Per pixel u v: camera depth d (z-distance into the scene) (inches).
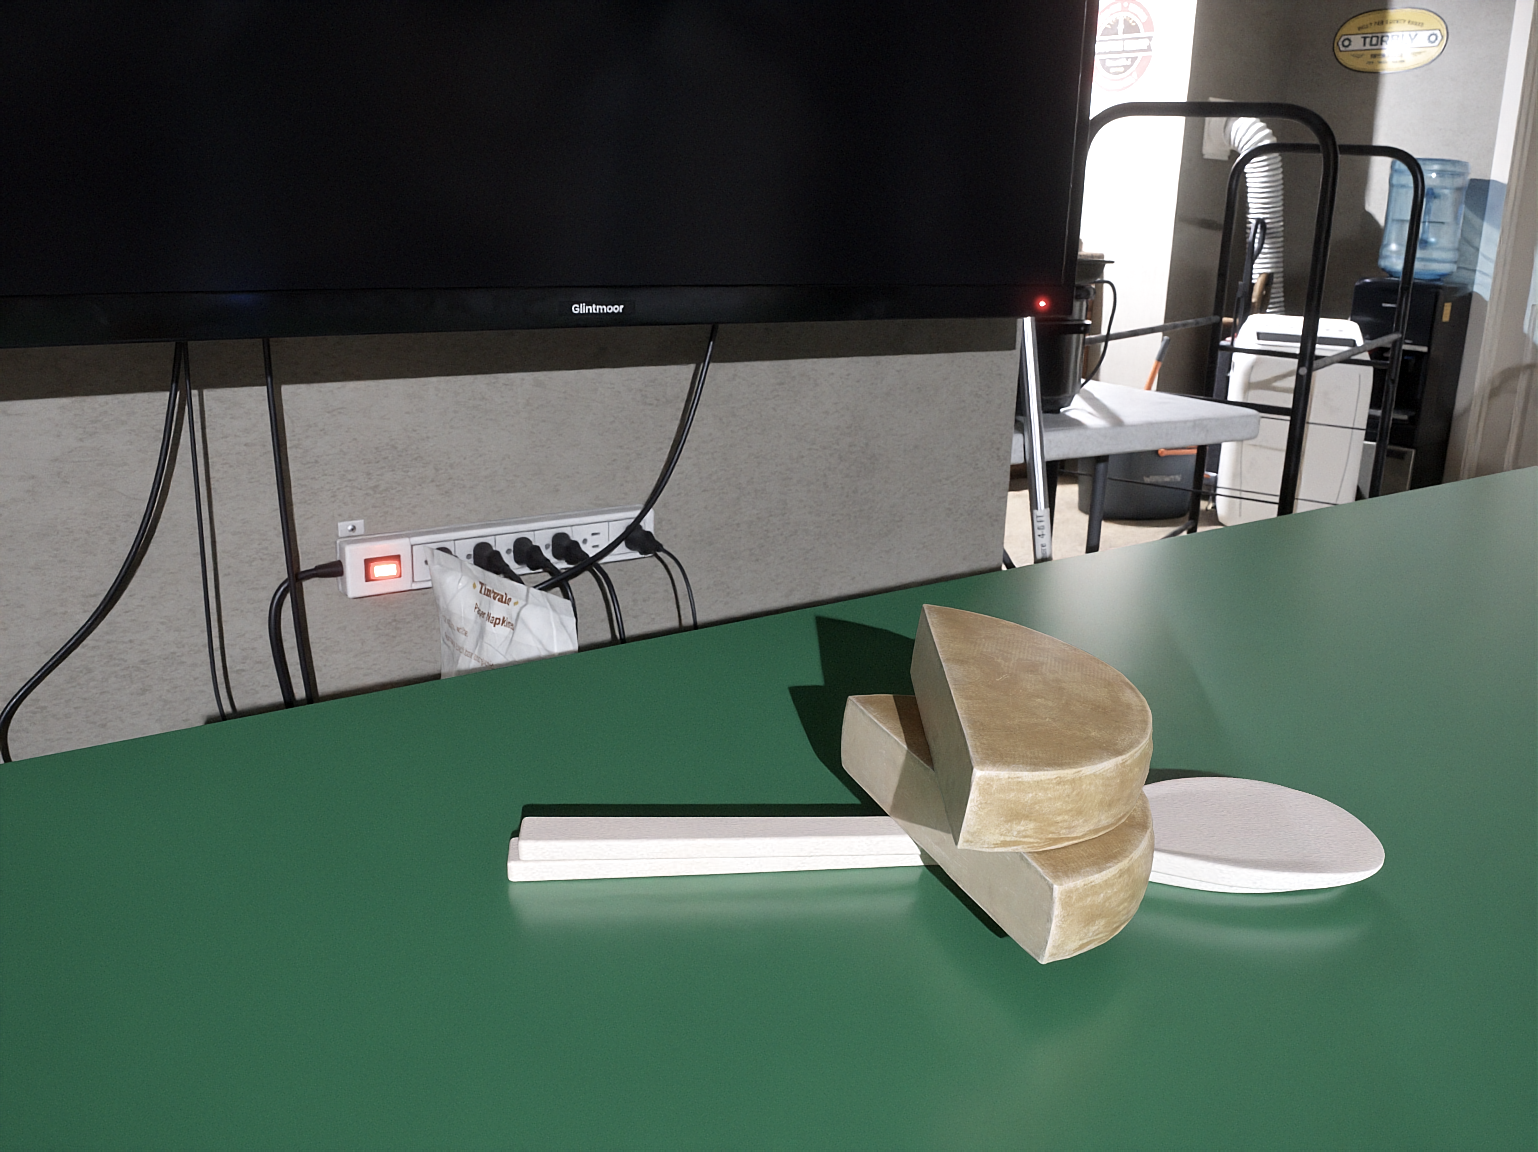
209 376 42.72
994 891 15.49
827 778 20.50
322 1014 14.06
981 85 48.56
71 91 31.64
